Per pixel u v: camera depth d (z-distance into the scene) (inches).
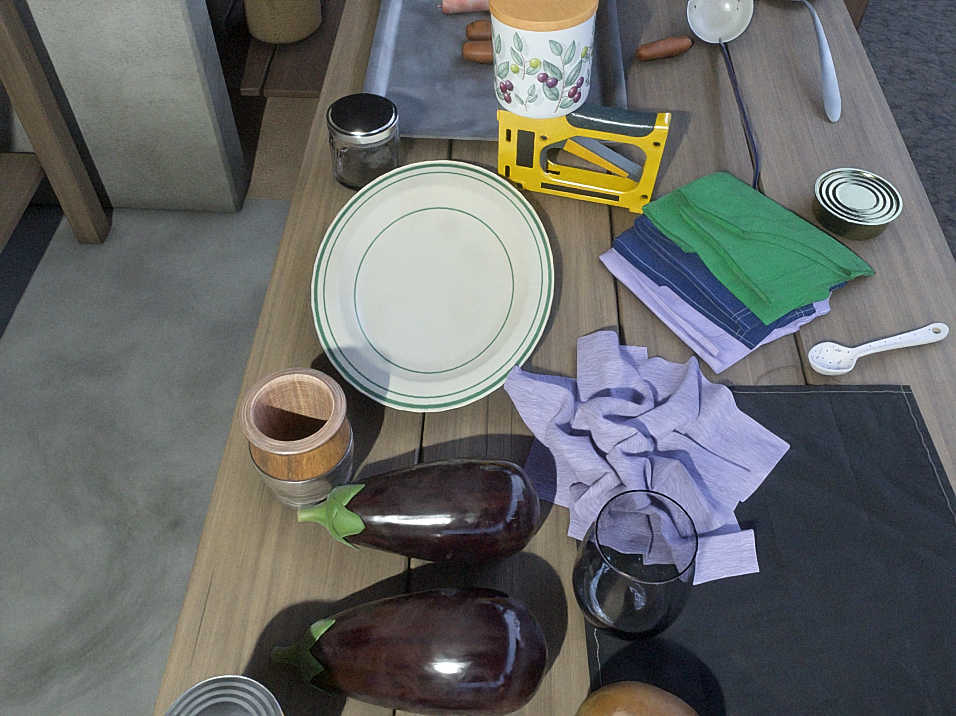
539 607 26.07
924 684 24.82
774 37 46.30
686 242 34.21
